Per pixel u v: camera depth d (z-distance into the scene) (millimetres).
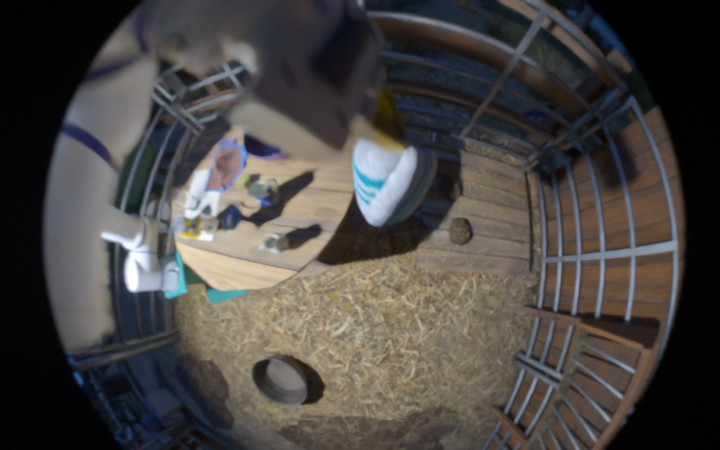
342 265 1162
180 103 647
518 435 514
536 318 936
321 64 66
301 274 1118
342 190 580
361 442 947
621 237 375
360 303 1128
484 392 992
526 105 1368
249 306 1130
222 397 998
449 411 979
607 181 463
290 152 105
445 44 564
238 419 963
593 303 521
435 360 1059
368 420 989
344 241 1142
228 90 906
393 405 1011
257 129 79
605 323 334
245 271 550
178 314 1112
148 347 672
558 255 847
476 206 1110
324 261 1128
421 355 1069
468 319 1094
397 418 987
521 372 876
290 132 80
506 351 1040
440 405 992
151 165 907
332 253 1134
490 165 1151
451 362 1052
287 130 79
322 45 66
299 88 68
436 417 975
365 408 1011
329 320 1115
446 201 1117
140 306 1110
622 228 368
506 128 1305
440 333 1088
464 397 994
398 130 166
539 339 905
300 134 81
